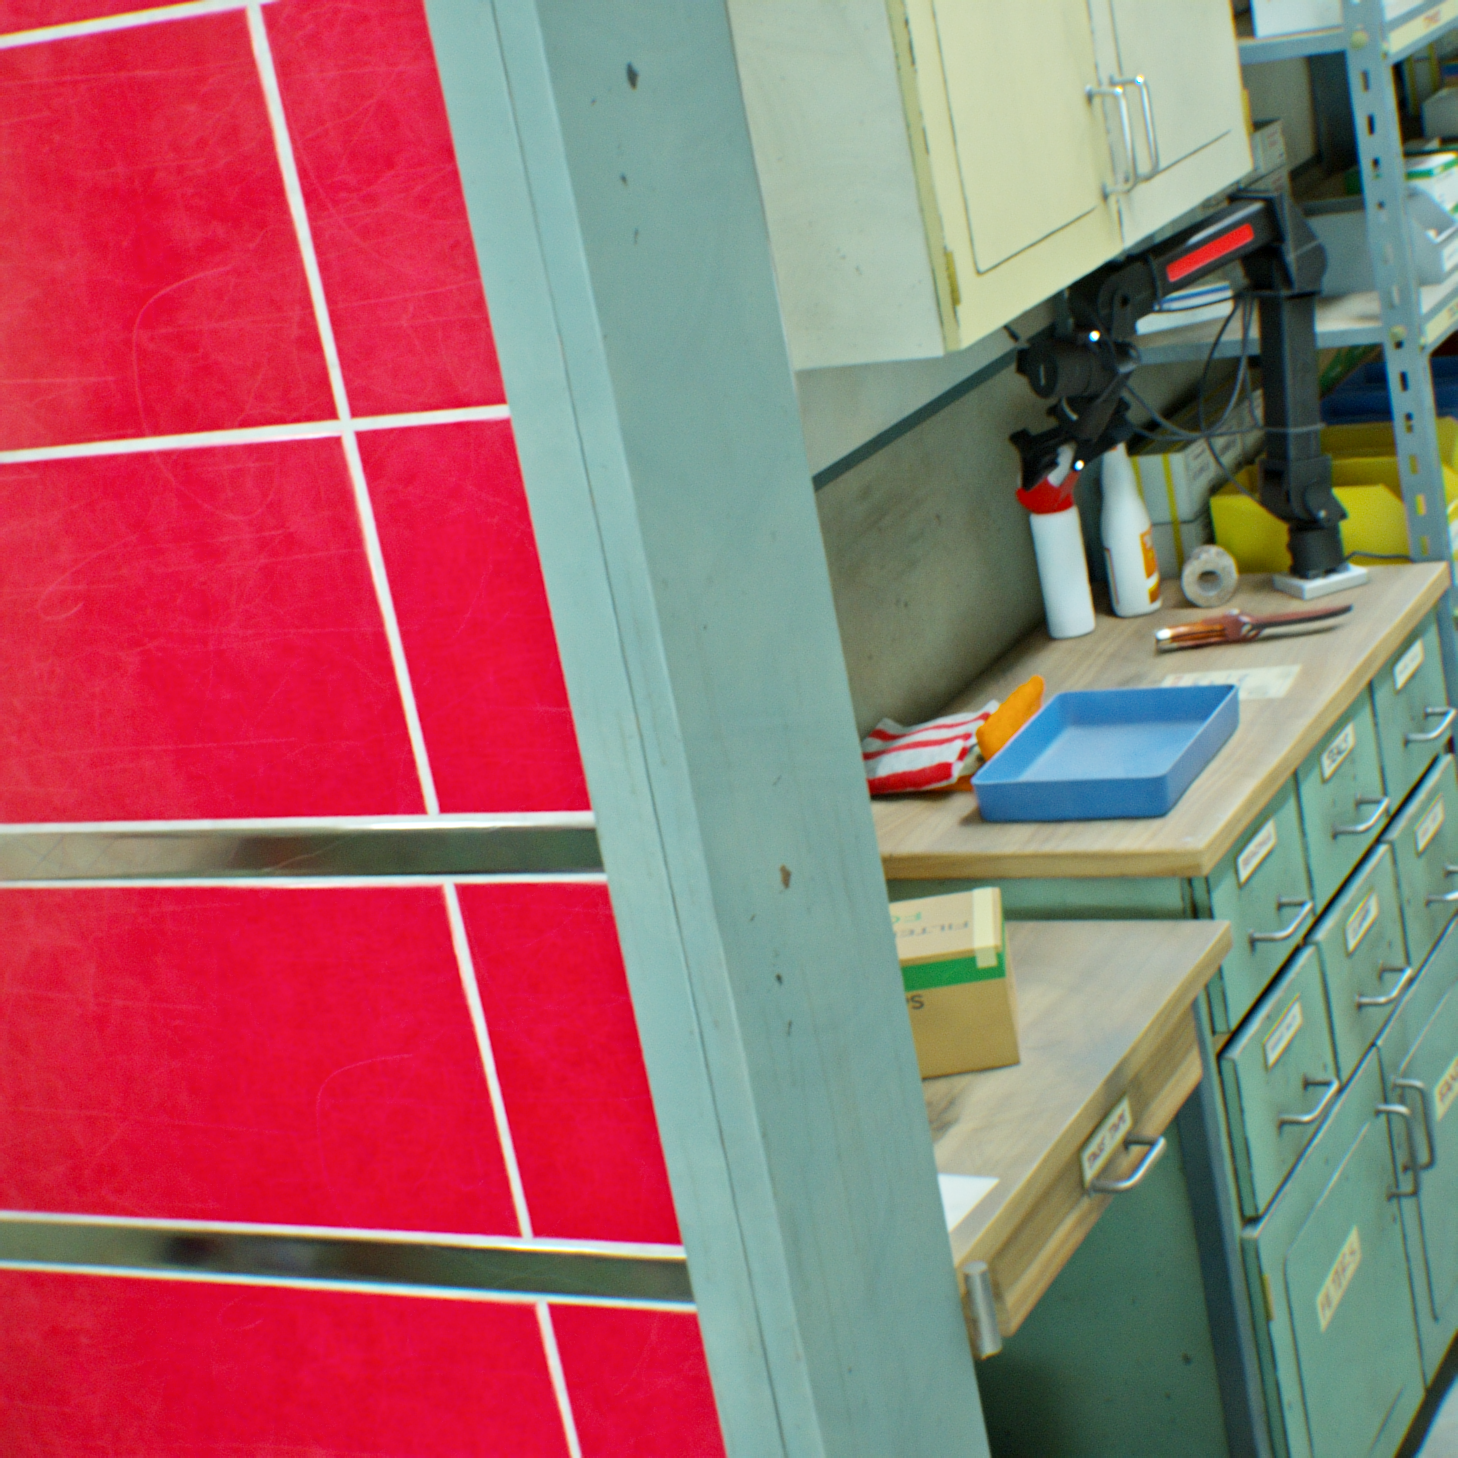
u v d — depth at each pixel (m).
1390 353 3.687
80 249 1.560
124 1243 1.774
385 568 1.542
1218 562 3.690
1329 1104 3.283
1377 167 4.047
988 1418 3.272
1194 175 3.464
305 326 1.516
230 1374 1.771
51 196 1.557
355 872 1.613
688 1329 1.615
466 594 1.526
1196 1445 3.170
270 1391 1.761
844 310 2.929
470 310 1.472
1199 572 3.697
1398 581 3.665
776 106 2.891
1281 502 3.643
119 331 1.566
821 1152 1.606
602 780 1.519
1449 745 4.086
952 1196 2.463
